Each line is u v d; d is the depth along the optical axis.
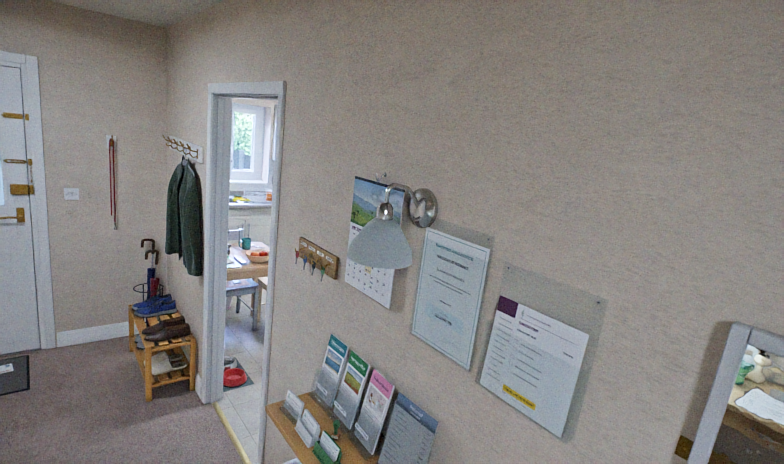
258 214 5.113
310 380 1.656
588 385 0.785
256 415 2.825
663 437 0.691
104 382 2.956
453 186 1.022
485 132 0.940
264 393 1.999
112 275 3.415
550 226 0.829
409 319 1.174
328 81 1.445
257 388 3.108
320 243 1.542
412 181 1.136
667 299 0.677
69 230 3.166
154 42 3.202
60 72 2.914
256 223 5.118
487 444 0.979
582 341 0.777
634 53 0.697
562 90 0.796
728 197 0.610
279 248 1.822
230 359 3.366
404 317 1.190
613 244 0.738
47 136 2.955
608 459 0.763
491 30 0.915
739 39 0.591
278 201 1.800
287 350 1.809
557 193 0.814
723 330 0.622
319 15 1.470
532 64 0.842
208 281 2.683
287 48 1.672
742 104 0.592
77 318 3.339
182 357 3.130
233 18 2.117
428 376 1.124
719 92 0.612
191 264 2.746
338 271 1.454
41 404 2.674
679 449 0.672
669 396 0.681
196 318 2.959
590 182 0.764
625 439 0.738
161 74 3.281
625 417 0.736
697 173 0.637
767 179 0.576
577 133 0.778
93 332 3.416
